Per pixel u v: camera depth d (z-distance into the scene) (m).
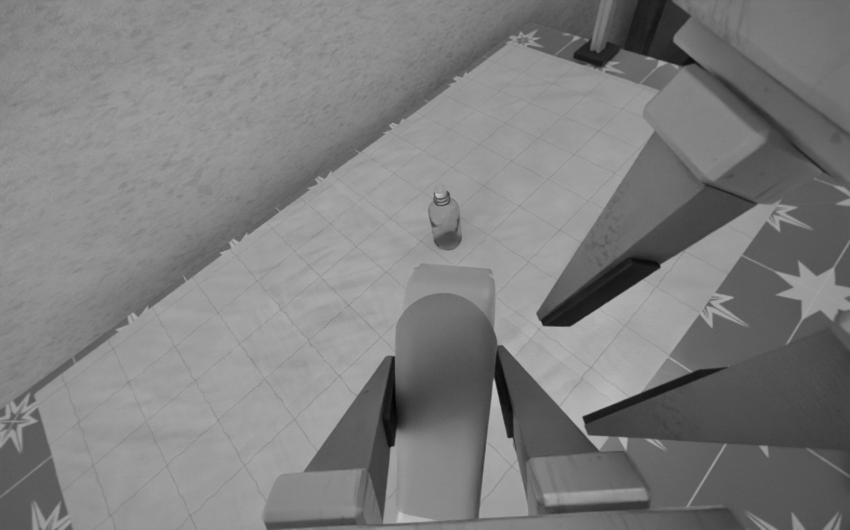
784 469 0.334
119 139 0.486
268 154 0.637
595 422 0.091
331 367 0.447
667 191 0.077
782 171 0.070
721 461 0.344
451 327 0.103
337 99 0.665
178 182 0.565
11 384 0.572
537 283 0.465
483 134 0.626
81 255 0.534
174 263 0.637
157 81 0.477
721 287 0.430
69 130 0.448
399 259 0.515
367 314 0.477
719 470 0.340
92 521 0.395
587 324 0.429
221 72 0.520
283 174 0.680
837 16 0.051
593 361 0.406
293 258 0.545
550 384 0.400
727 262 0.444
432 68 0.771
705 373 0.073
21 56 0.389
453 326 0.103
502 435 0.381
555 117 0.623
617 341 0.414
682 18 1.493
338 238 0.552
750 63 0.069
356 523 0.081
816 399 0.056
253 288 0.527
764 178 0.070
